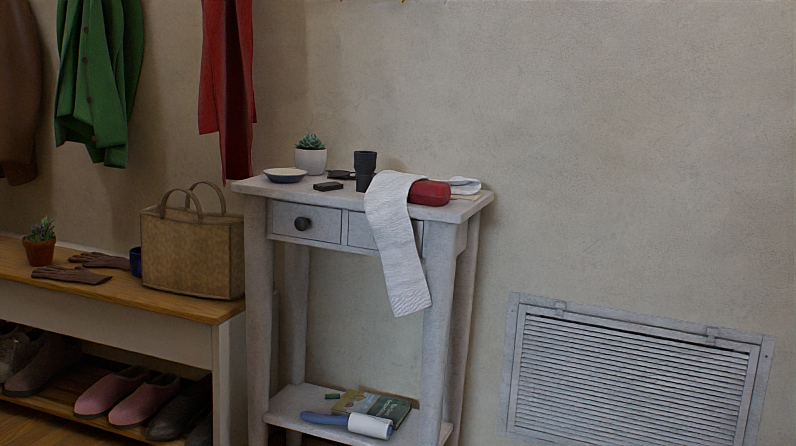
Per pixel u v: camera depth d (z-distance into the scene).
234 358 1.833
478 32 1.668
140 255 1.954
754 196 1.524
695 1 1.489
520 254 1.741
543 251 1.719
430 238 1.514
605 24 1.563
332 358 2.005
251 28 1.788
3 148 2.104
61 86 1.932
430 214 1.477
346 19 1.782
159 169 2.093
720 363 1.612
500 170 1.717
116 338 1.882
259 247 1.680
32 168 2.225
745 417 1.614
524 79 1.651
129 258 1.980
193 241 1.819
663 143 1.569
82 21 1.904
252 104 1.838
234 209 2.024
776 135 1.485
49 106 2.199
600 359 1.714
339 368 2.004
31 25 2.064
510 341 1.793
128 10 1.983
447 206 1.518
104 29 1.923
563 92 1.625
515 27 1.635
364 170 1.595
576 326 1.717
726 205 1.548
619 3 1.544
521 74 1.652
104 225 2.216
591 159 1.633
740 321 1.586
